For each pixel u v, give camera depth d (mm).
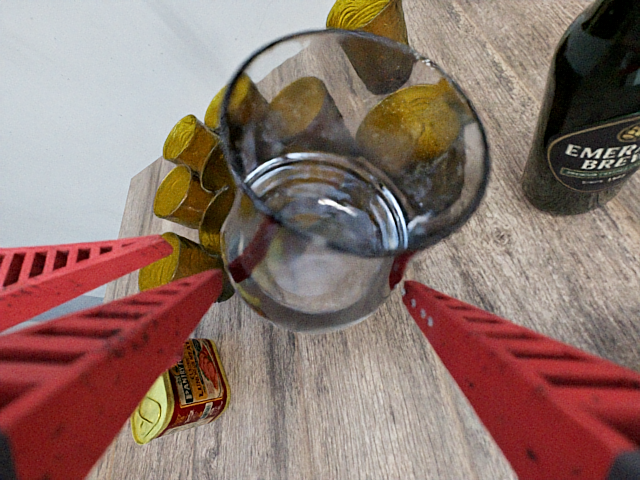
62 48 588
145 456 356
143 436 255
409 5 380
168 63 644
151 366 57
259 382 304
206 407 287
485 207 242
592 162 148
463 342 63
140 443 254
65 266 102
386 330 252
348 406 247
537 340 59
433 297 84
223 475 289
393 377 236
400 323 247
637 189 194
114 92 687
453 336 67
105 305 63
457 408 206
